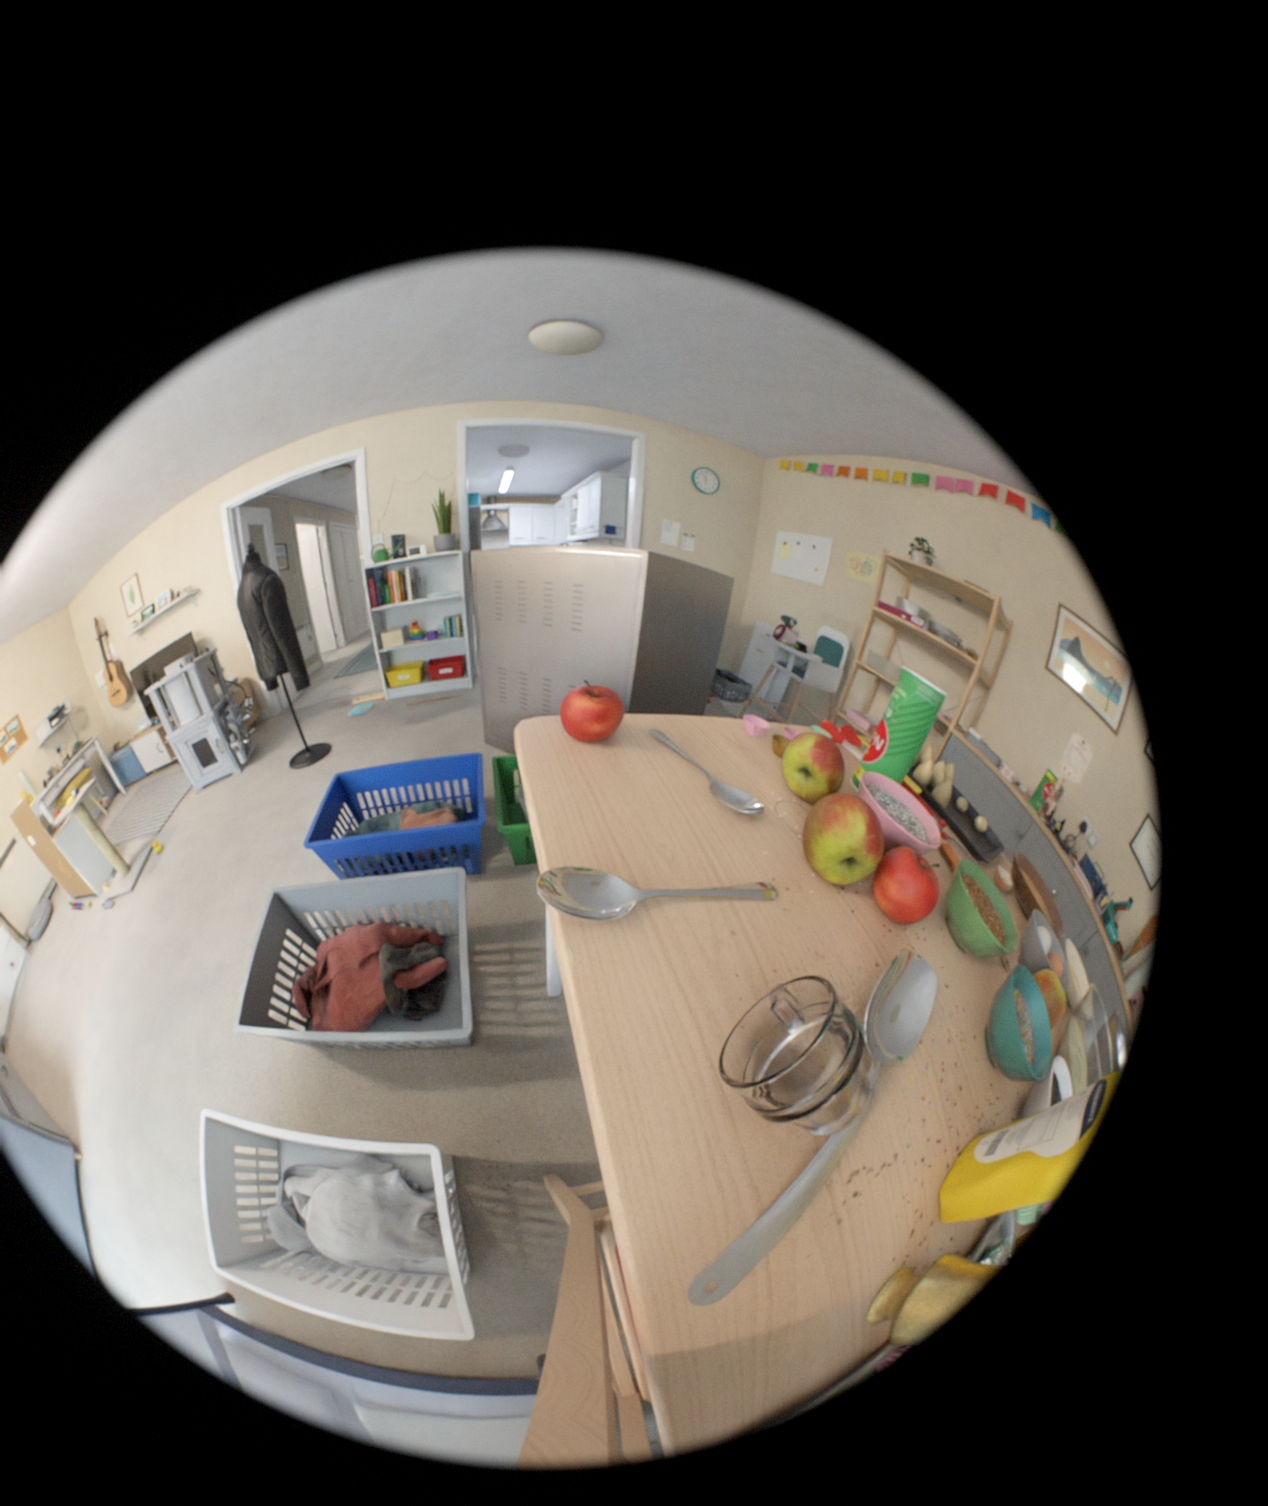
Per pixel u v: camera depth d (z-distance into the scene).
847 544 1.037
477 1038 0.830
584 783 0.312
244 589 0.921
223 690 1.585
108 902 0.942
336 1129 0.617
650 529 1.792
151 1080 0.520
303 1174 0.475
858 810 0.188
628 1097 0.143
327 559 3.018
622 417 1.034
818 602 1.519
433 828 0.968
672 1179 0.112
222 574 1.310
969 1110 0.075
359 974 0.787
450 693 2.354
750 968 0.189
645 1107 0.139
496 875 1.203
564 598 1.017
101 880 1.015
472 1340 0.235
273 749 1.930
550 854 0.252
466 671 2.461
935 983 0.132
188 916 1.003
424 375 0.480
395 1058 0.775
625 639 0.993
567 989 0.192
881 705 1.339
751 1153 0.115
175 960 0.858
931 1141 0.077
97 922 0.873
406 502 1.433
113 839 1.334
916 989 0.142
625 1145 0.127
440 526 1.541
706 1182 0.108
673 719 0.417
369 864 1.094
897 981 0.152
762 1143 0.117
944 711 0.881
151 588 1.007
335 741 1.919
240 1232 0.248
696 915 0.217
